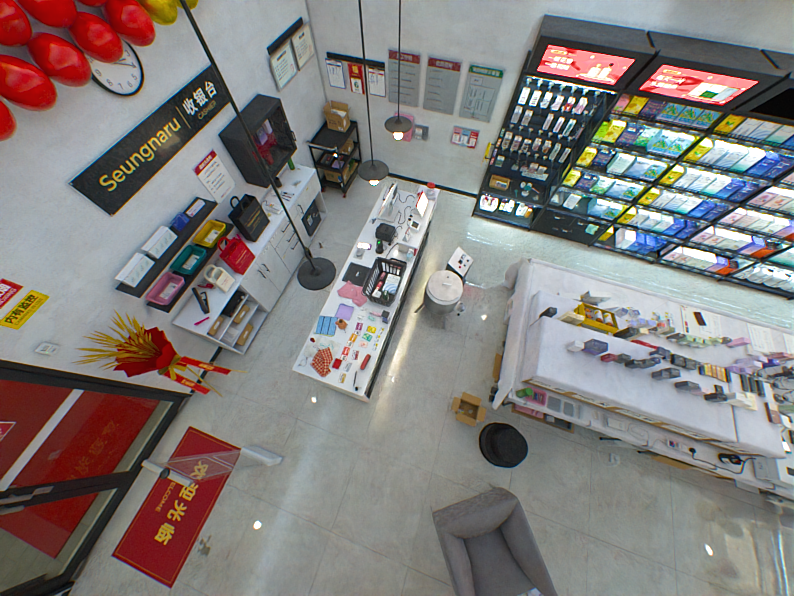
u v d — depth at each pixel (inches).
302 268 62.84
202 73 88.46
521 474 114.78
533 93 121.00
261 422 123.04
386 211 128.89
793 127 92.86
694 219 129.51
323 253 162.30
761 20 85.76
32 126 58.89
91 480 95.64
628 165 120.28
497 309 147.14
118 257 82.09
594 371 90.72
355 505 110.06
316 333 103.77
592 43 86.21
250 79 106.56
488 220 173.45
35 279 66.49
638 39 90.03
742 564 102.29
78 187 68.51
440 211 176.52
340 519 108.10
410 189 184.76
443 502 110.57
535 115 128.01
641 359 92.47
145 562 102.03
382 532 106.39
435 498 111.14
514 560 88.73
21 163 59.00
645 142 113.92
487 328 142.50
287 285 153.02
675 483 113.43
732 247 137.68
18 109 56.43
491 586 85.44
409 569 101.71
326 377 97.10
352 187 185.40
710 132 100.62
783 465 84.94
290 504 110.12
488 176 160.38
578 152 131.59
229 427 122.11
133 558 102.50
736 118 95.92
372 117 157.25
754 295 151.21
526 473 114.93
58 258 69.35
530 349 102.26
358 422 123.19
